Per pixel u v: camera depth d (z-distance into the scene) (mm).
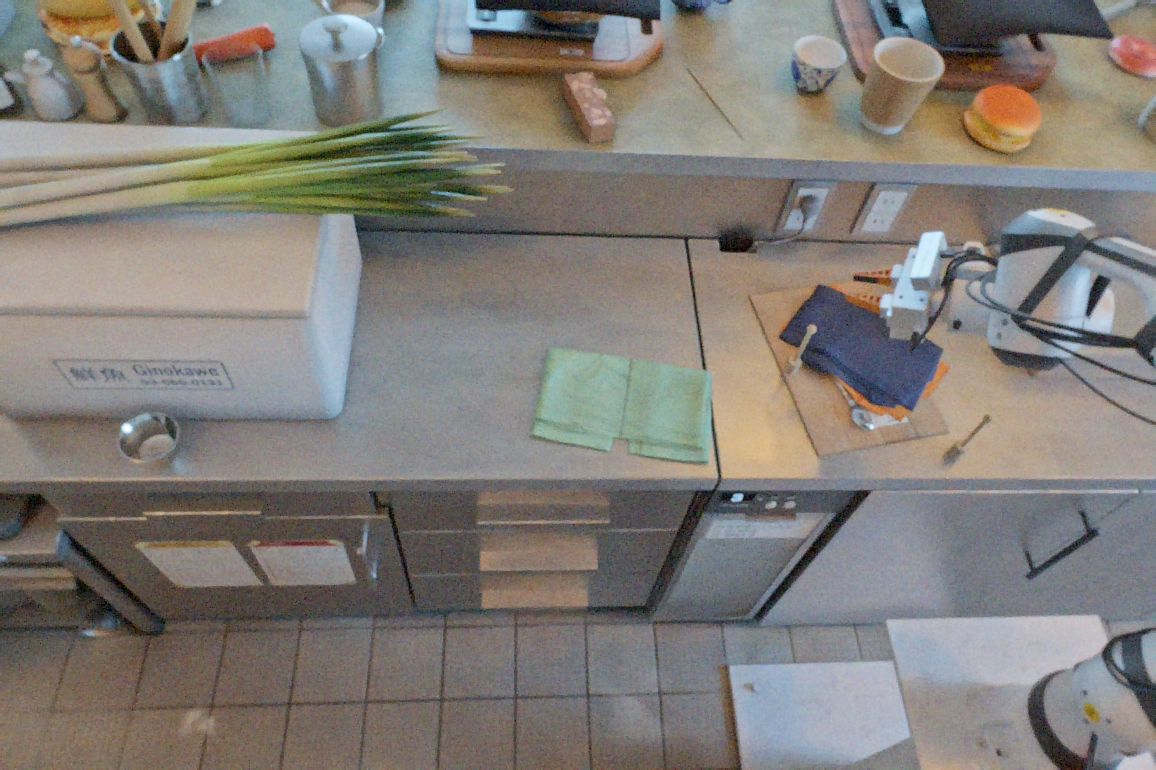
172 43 1114
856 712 1793
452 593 1636
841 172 1292
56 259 975
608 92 1309
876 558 1478
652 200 1352
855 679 1831
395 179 990
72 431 1135
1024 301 951
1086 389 1326
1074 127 1364
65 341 996
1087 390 1325
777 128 1298
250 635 1782
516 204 1345
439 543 1423
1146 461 1262
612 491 1283
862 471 1209
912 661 1249
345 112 1187
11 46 1248
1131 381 1343
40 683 1696
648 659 1828
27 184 976
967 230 1446
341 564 1479
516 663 1799
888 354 1313
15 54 1239
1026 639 1283
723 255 1413
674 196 1346
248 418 1162
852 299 1155
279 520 1316
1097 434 1281
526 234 1405
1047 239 928
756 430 1231
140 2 1104
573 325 1306
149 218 1020
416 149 1026
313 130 1206
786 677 1820
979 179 1317
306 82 1261
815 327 1200
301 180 952
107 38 1232
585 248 1394
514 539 1424
